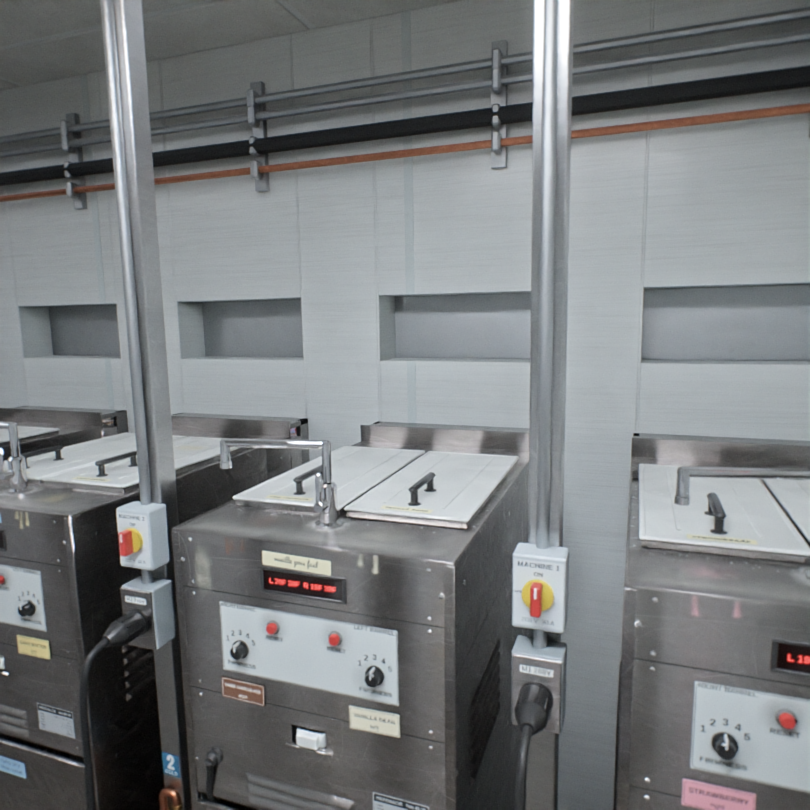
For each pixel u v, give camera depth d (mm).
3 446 1927
